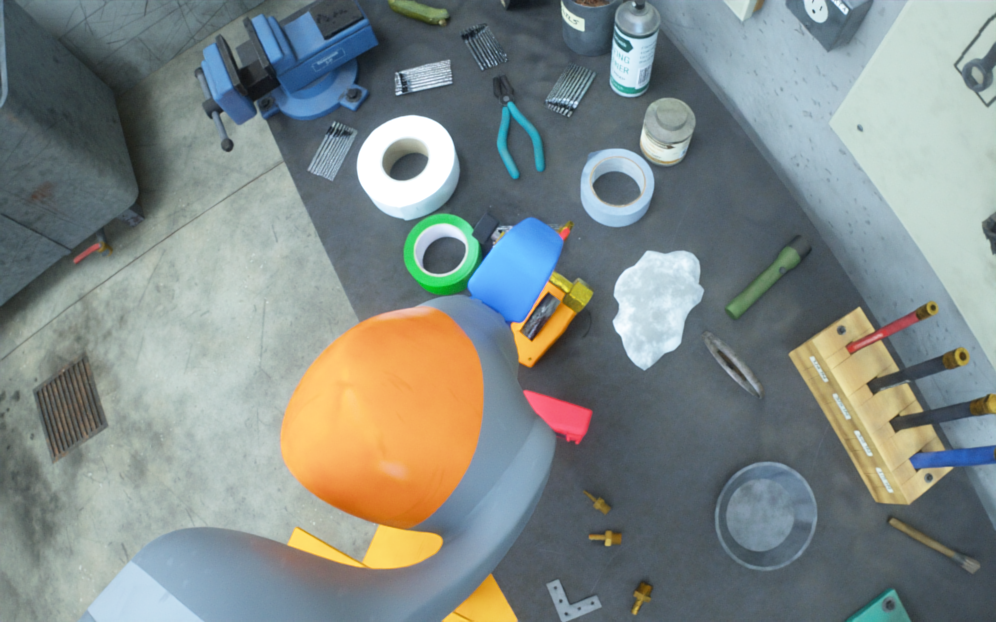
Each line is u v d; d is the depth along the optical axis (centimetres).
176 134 211.4
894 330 65.1
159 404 186.5
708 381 88.4
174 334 191.8
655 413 88.1
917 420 68.1
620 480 86.3
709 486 84.8
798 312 89.4
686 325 90.7
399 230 98.6
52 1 166.8
